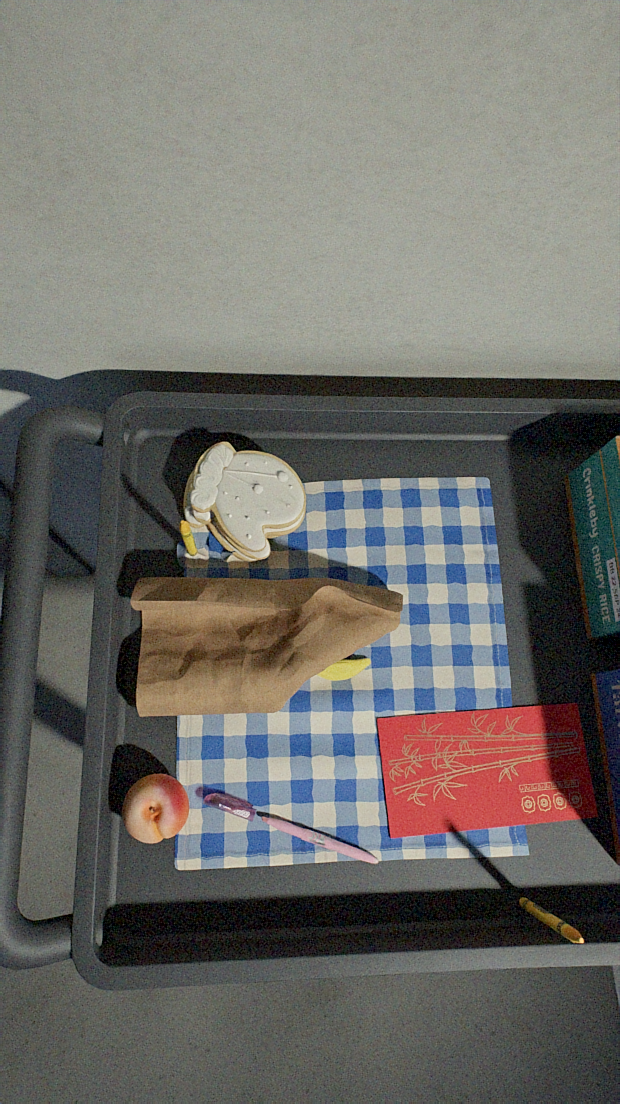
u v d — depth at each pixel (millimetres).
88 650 1294
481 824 524
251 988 1169
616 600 525
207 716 529
